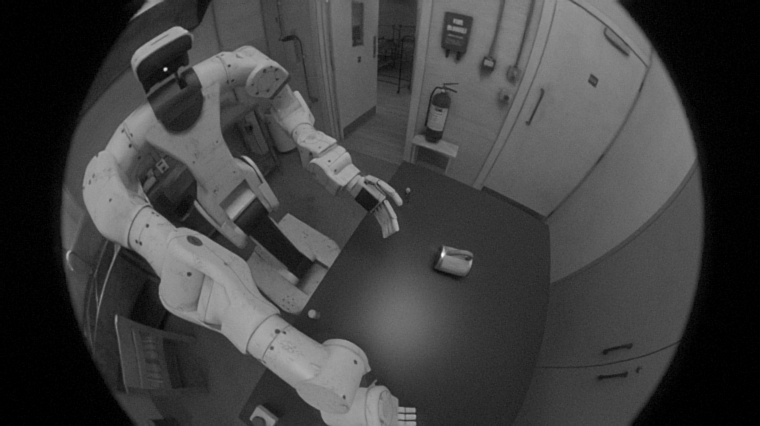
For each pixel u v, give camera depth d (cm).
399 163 208.8
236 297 19.6
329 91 171.1
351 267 58.9
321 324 48.5
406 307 52.4
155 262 14.5
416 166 86.5
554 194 132.1
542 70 69.8
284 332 20.4
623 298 23.7
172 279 14.7
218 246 23.4
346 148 222.9
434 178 82.4
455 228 68.1
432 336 47.4
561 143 98.1
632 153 42.7
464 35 77.8
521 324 47.4
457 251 50.9
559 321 53.2
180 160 23.6
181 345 81.9
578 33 30.5
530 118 97.2
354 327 48.6
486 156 147.6
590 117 67.5
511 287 55.0
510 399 33.0
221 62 20.3
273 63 30.6
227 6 55.3
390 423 18.0
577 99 66.6
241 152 182.5
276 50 135.8
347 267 58.8
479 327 48.2
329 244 109.8
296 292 92.7
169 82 13.1
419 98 135.1
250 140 187.2
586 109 66.1
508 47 71.5
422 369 42.0
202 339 92.4
